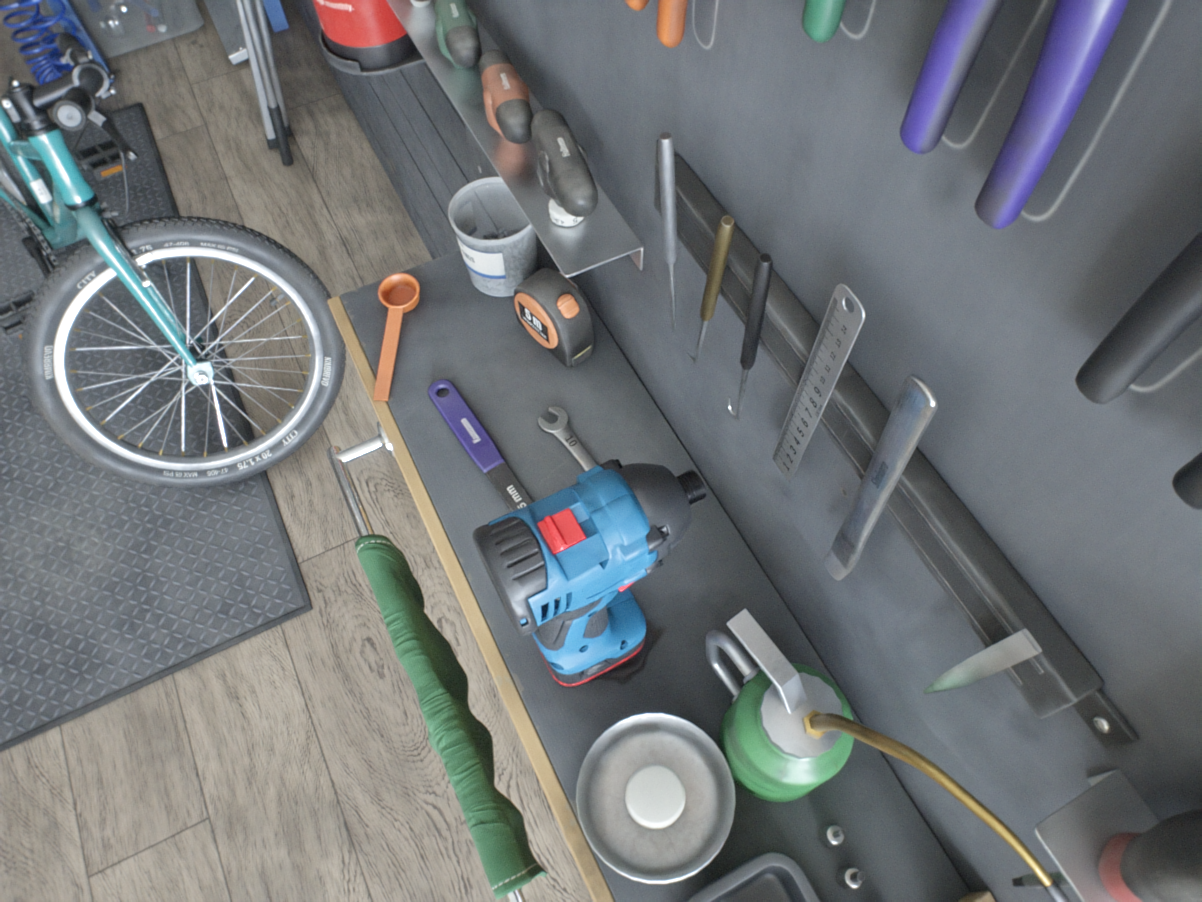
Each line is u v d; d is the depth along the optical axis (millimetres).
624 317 663
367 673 1363
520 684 565
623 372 695
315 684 1354
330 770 1287
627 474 418
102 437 1357
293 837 1238
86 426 1334
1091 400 234
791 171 359
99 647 1381
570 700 559
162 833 1240
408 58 910
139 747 1303
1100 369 225
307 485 1540
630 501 403
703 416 590
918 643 433
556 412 669
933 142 255
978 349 297
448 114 1046
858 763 538
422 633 611
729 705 557
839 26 293
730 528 623
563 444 657
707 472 634
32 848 1228
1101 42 191
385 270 1806
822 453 444
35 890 1199
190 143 2019
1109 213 225
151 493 1527
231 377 1657
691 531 622
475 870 1216
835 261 357
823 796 528
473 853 1227
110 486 1535
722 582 601
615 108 506
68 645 1382
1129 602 279
